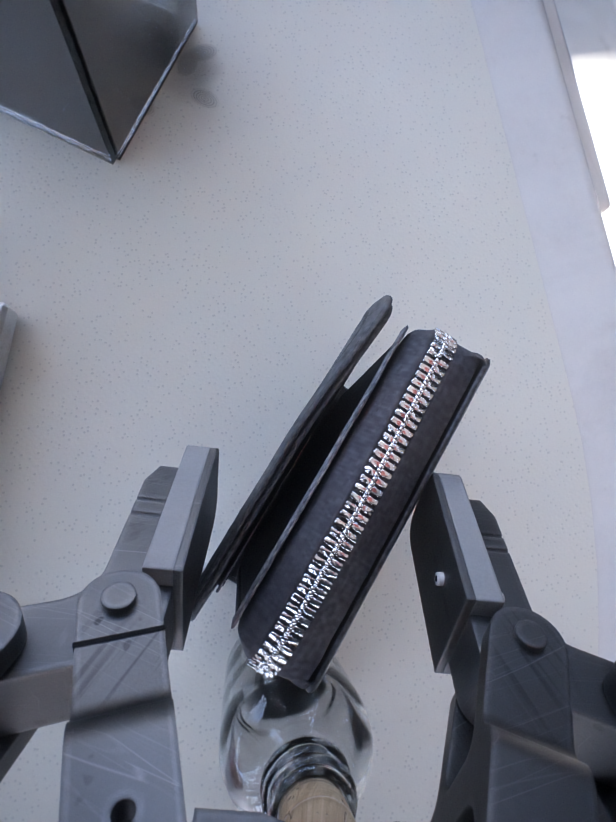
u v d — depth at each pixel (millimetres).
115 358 206
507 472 221
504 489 220
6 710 76
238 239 220
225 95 229
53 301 206
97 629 75
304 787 104
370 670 201
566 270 240
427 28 249
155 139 222
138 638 74
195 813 60
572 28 1161
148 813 53
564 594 216
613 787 85
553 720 72
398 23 247
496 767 62
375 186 233
